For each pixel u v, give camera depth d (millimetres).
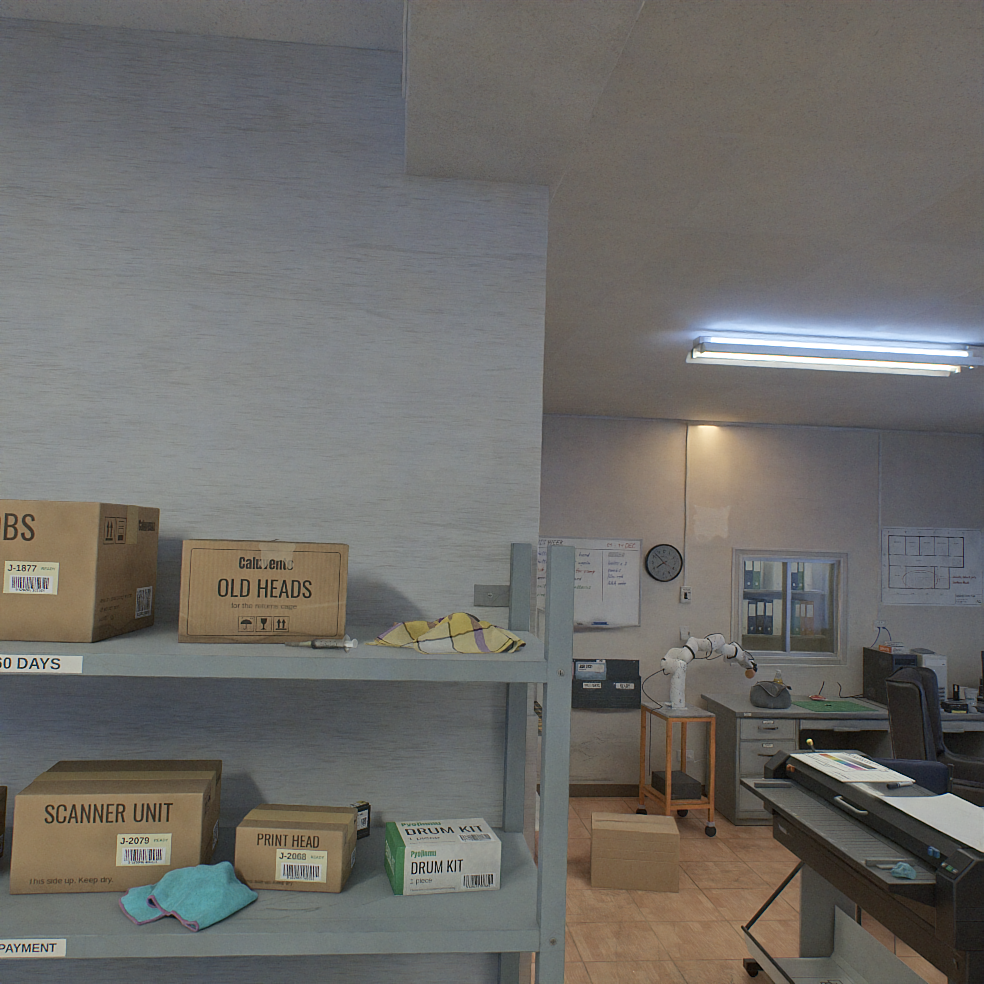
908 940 2872
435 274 1707
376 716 1652
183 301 1656
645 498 6624
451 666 1227
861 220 2530
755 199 2402
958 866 2626
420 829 1406
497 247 1722
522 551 1650
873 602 6764
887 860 2809
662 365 4679
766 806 3884
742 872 5059
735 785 5877
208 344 1656
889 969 3443
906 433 6843
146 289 1650
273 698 1634
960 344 3987
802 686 6672
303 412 1668
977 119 1920
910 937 2862
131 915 1216
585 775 6469
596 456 6603
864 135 2011
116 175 1655
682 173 2249
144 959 1588
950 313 3481
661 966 3903
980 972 2588
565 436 6587
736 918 4432
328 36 1680
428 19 1194
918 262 2880
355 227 1696
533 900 1319
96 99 1659
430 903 1296
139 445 1634
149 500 1630
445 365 1700
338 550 1365
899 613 6781
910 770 4161
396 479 1679
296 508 1657
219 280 1664
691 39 1651
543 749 1246
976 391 5135
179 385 1647
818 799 3538
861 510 6793
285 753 1631
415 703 1660
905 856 2909
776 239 2708
